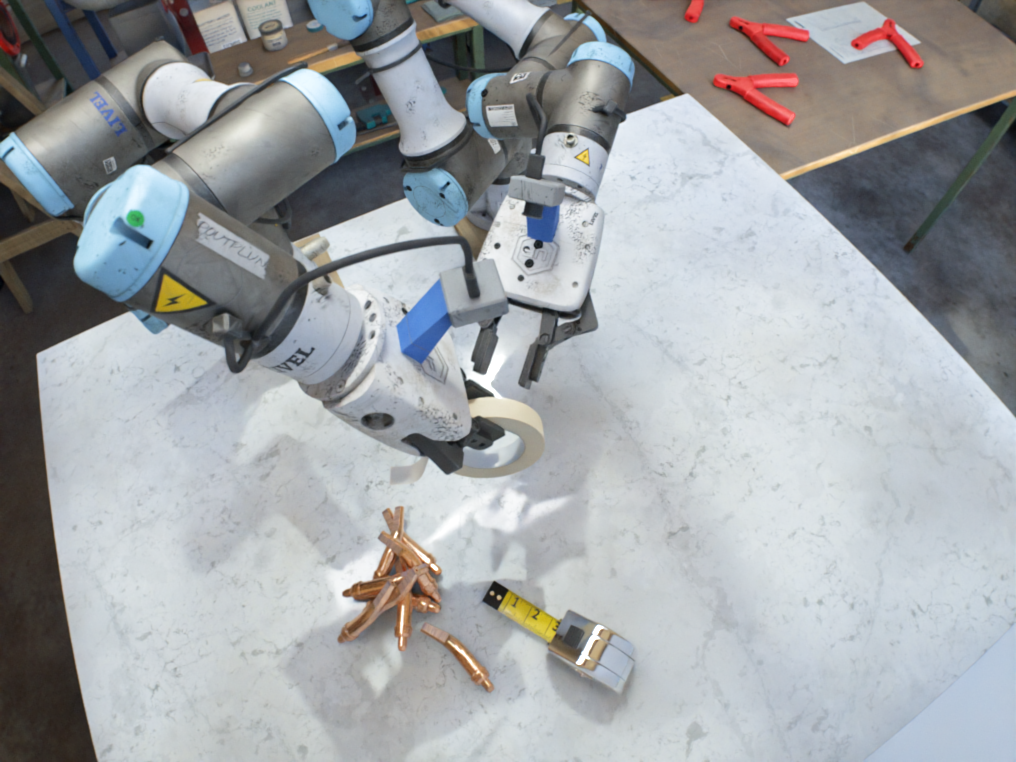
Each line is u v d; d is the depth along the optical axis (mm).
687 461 708
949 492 669
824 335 790
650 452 716
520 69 561
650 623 617
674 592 632
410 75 619
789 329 797
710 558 649
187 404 776
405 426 363
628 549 658
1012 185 2106
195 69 448
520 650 610
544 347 499
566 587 640
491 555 661
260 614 636
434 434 379
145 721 579
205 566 665
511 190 423
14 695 1325
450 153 676
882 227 2001
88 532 688
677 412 741
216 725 578
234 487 714
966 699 500
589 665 525
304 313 302
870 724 549
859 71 1234
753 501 679
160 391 788
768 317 809
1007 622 585
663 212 916
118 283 242
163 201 242
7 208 2264
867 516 661
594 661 527
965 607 599
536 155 423
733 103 1177
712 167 964
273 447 739
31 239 1738
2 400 1784
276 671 605
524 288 488
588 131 494
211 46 2263
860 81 1215
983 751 384
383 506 695
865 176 2135
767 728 557
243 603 643
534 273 489
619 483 698
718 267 856
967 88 1208
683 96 1064
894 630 595
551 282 484
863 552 641
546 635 606
